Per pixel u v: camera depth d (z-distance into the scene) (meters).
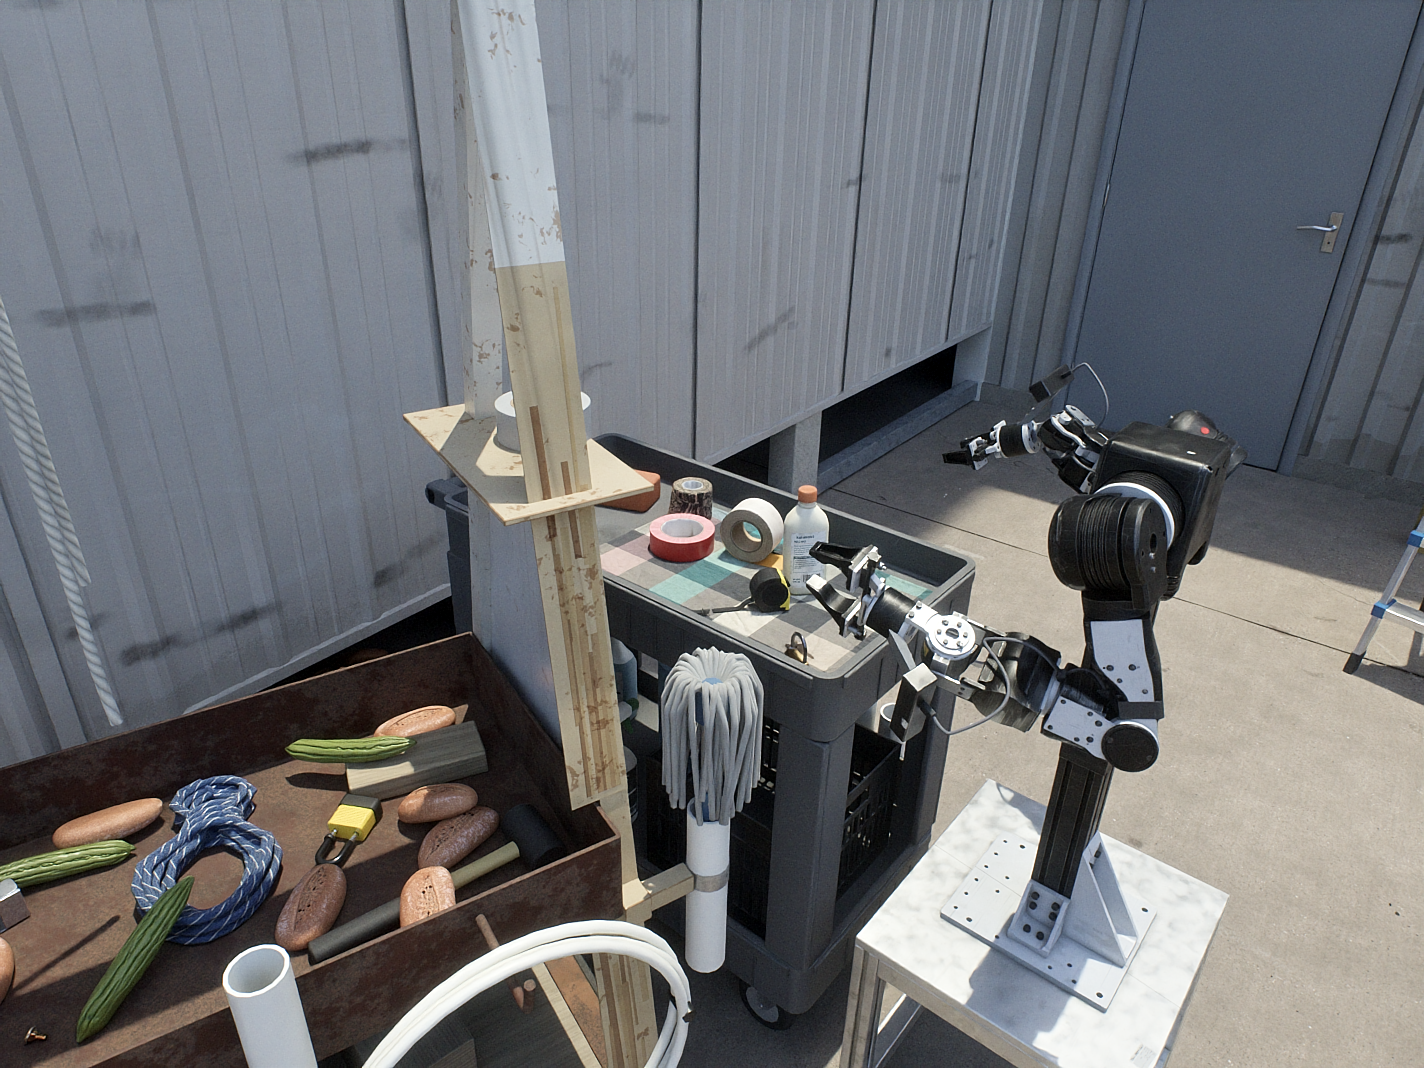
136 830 1.346
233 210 1.711
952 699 1.749
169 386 1.713
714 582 1.677
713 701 1.166
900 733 1.122
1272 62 3.696
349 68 1.805
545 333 1.066
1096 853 1.380
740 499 1.929
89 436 1.623
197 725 1.411
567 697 1.189
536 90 1.001
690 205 2.679
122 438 1.677
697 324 2.860
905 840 1.948
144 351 1.664
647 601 1.506
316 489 2.013
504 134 0.994
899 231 3.725
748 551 1.730
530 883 1.153
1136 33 3.930
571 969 1.686
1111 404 4.523
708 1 2.490
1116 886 1.392
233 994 0.921
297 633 2.081
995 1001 1.326
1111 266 4.309
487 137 0.986
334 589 2.122
